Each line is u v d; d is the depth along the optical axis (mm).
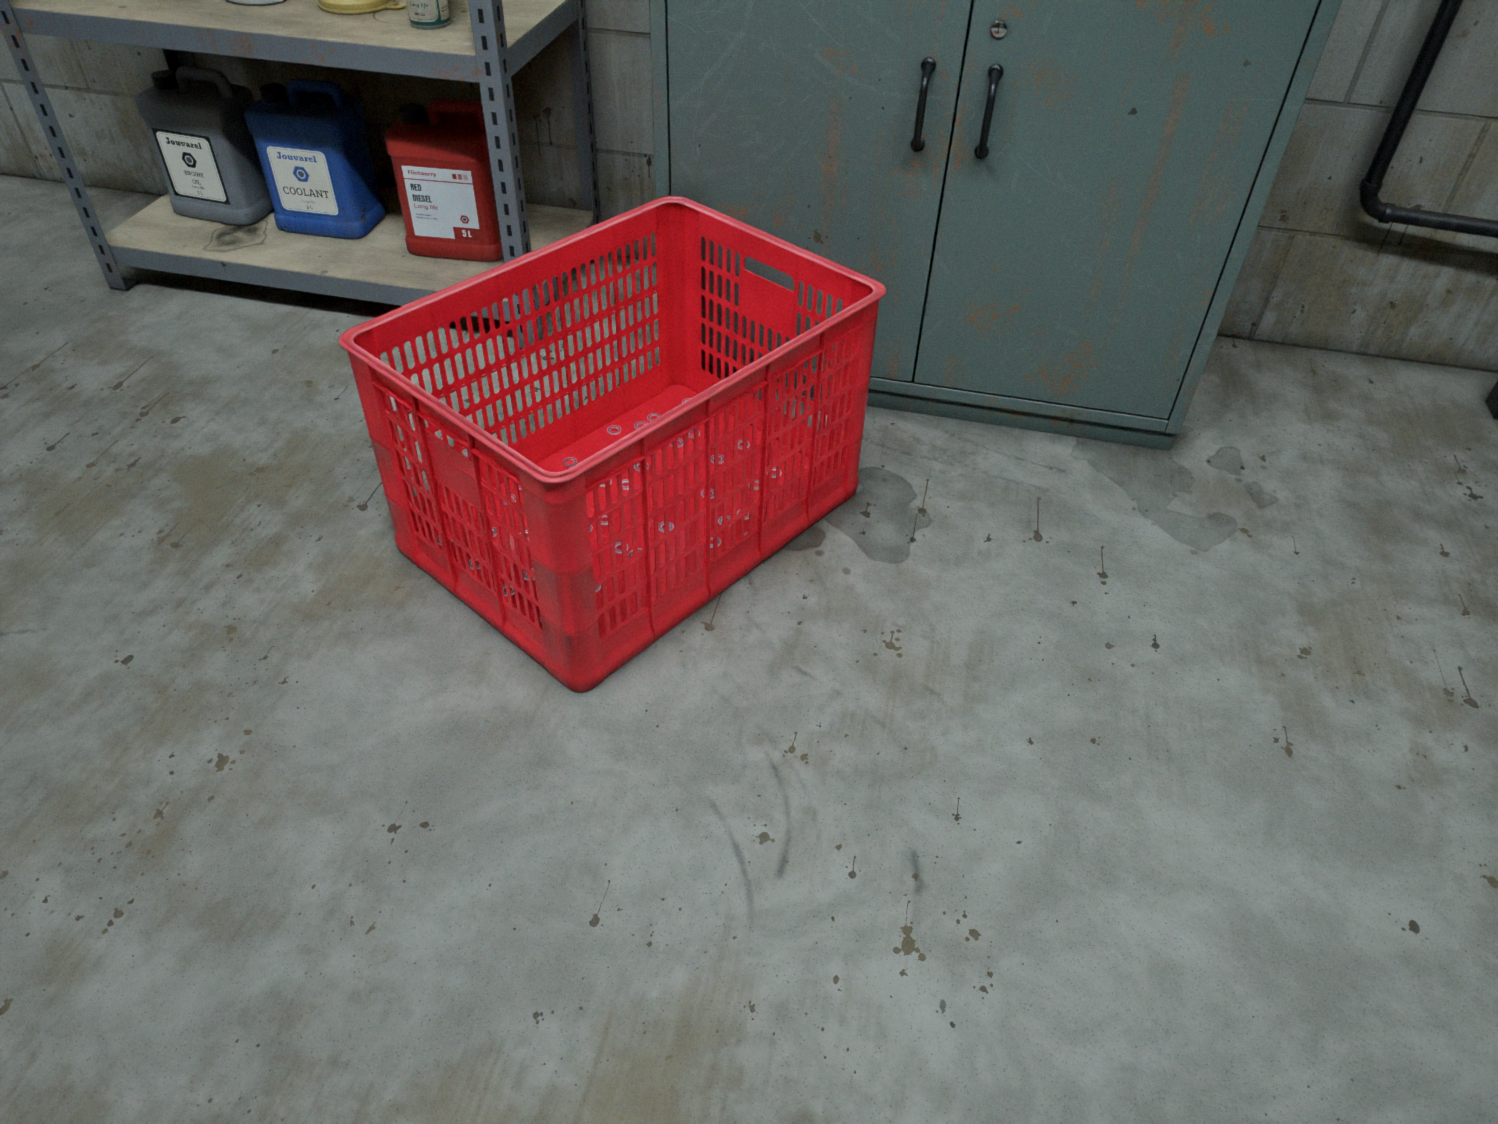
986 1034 1074
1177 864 1221
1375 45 1705
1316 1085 1044
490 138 1721
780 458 1480
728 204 1682
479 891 1177
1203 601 1539
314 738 1324
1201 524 1666
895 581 1555
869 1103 1022
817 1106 1019
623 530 1283
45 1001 1076
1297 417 1887
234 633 1451
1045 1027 1080
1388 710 1397
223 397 1858
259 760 1298
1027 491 1716
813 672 1423
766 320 1651
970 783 1297
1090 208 1558
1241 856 1231
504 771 1295
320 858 1202
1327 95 1767
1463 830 1264
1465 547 1640
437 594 1514
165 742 1315
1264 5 1341
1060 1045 1067
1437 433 1861
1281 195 1887
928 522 1654
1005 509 1682
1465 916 1181
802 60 1512
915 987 1108
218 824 1231
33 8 1758
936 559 1592
